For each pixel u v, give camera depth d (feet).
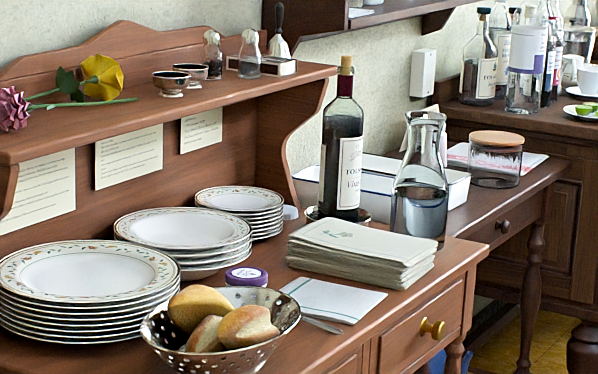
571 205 9.829
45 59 5.842
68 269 5.804
